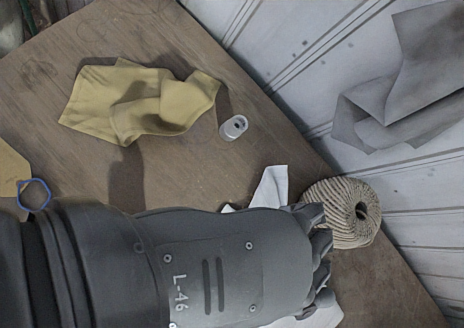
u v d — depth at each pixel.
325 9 0.310
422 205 0.418
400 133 0.284
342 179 0.377
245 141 0.418
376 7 0.261
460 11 0.192
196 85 0.371
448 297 0.531
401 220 0.484
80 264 0.054
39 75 0.323
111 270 0.057
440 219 0.407
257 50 0.440
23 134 0.303
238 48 0.466
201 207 0.370
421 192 0.402
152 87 0.371
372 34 0.292
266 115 0.443
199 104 0.388
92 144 0.334
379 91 0.293
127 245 0.067
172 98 0.358
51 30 0.340
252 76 0.496
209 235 0.093
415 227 0.467
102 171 0.332
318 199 0.370
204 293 0.085
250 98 0.438
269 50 0.423
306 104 0.454
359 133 0.329
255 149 0.421
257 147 0.423
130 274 0.059
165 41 0.403
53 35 0.340
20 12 0.726
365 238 0.342
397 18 0.241
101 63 0.359
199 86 0.381
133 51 0.380
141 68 0.371
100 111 0.344
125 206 0.334
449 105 0.223
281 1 0.343
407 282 0.498
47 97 0.323
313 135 0.491
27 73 0.317
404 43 0.254
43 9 1.016
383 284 0.469
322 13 0.317
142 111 0.342
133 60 0.377
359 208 0.368
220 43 0.483
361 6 0.273
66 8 0.828
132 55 0.378
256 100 0.442
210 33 0.484
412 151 0.365
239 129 0.366
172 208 0.100
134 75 0.367
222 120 0.411
